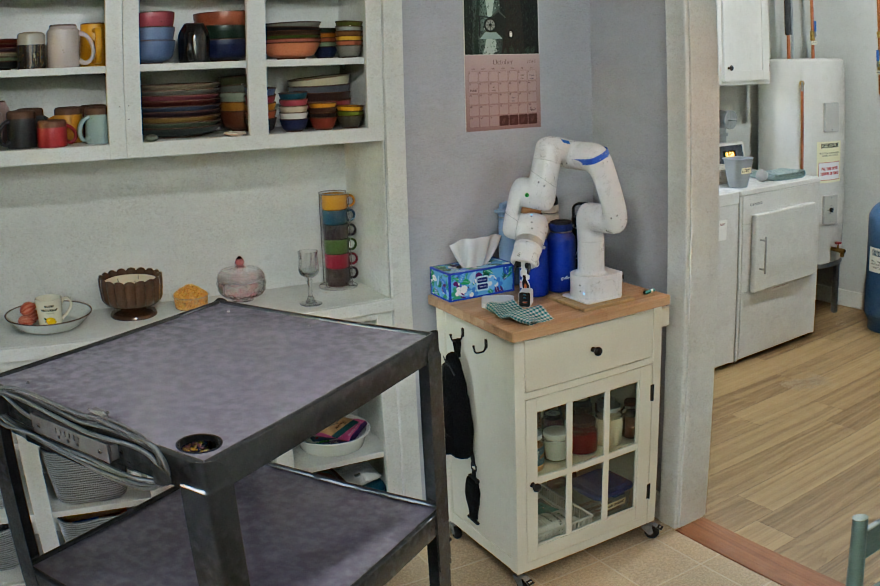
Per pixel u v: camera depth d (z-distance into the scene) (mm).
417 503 1647
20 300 2238
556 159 2360
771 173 4461
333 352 1506
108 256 2387
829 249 4783
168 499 1614
